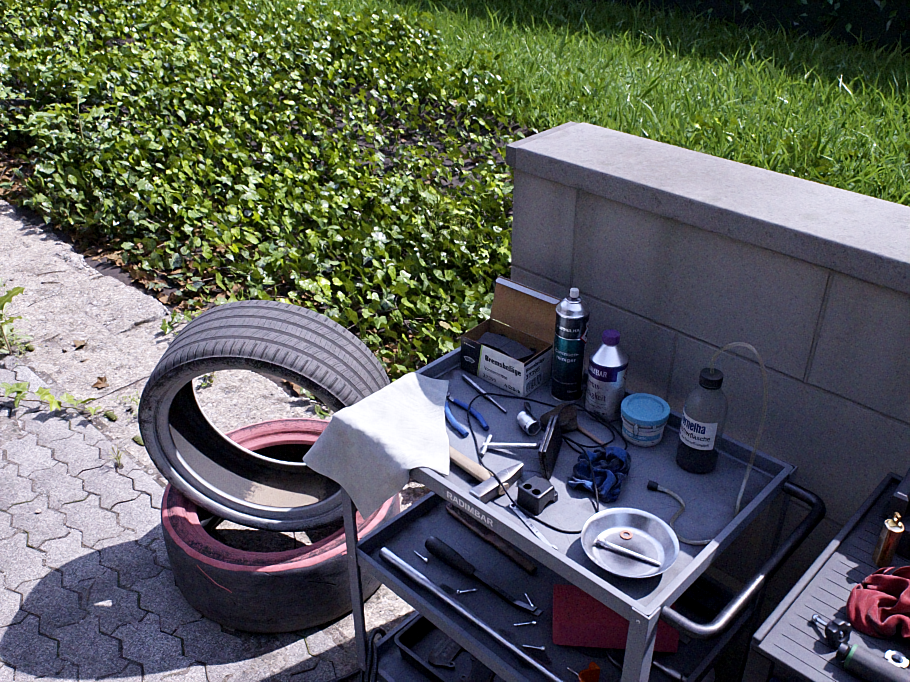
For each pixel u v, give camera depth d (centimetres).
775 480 146.4
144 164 469.4
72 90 543.0
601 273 170.7
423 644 205.1
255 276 379.7
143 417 215.9
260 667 216.3
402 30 718.0
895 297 131.4
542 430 163.8
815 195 149.2
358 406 165.1
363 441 158.6
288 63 591.3
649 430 156.6
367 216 461.5
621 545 136.6
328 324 214.9
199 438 246.0
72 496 270.9
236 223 435.3
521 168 173.4
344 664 216.8
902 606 111.6
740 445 154.6
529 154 170.5
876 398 139.8
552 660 160.5
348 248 417.4
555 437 155.4
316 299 365.4
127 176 439.6
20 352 343.5
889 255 129.0
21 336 349.2
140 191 442.5
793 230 137.6
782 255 141.9
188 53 632.2
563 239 174.3
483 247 408.3
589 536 136.6
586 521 137.6
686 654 161.4
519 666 159.4
